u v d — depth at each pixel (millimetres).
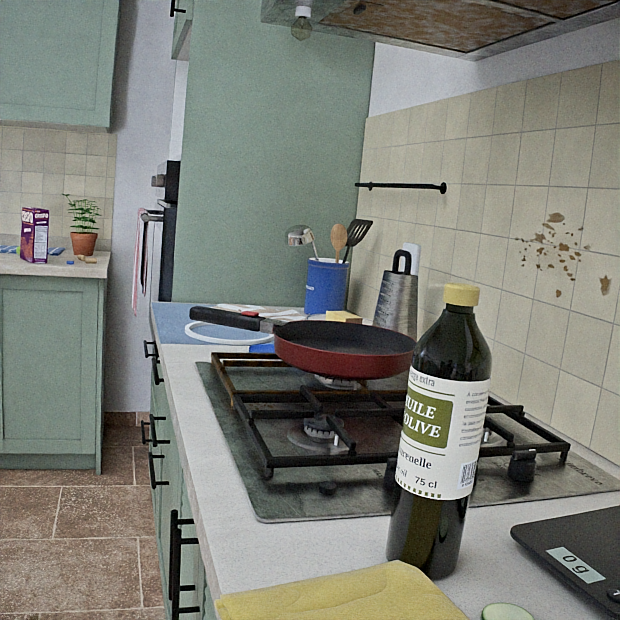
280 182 1825
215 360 1123
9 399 2416
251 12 1703
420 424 531
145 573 1931
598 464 854
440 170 1404
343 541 608
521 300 1098
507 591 538
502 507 706
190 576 1080
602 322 899
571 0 841
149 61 2842
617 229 874
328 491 693
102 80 2494
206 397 1005
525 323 1084
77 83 2475
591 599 504
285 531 618
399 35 1154
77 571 1891
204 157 1749
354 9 1011
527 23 979
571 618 500
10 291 2340
